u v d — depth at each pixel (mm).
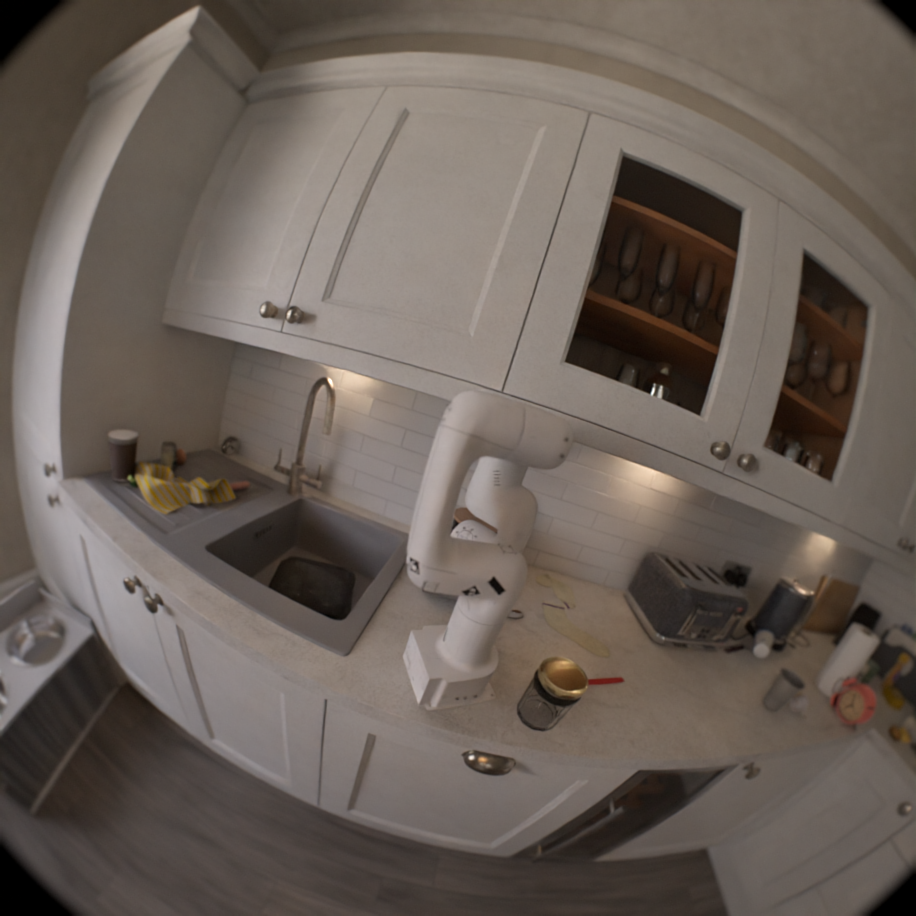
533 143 501
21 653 320
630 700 501
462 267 570
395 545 928
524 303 561
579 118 467
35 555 608
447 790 458
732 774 381
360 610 573
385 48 717
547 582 916
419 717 390
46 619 451
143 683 577
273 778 544
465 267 569
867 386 471
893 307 410
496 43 679
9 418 485
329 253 581
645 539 947
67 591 588
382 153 531
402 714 387
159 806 361
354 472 1017
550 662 445
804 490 543
